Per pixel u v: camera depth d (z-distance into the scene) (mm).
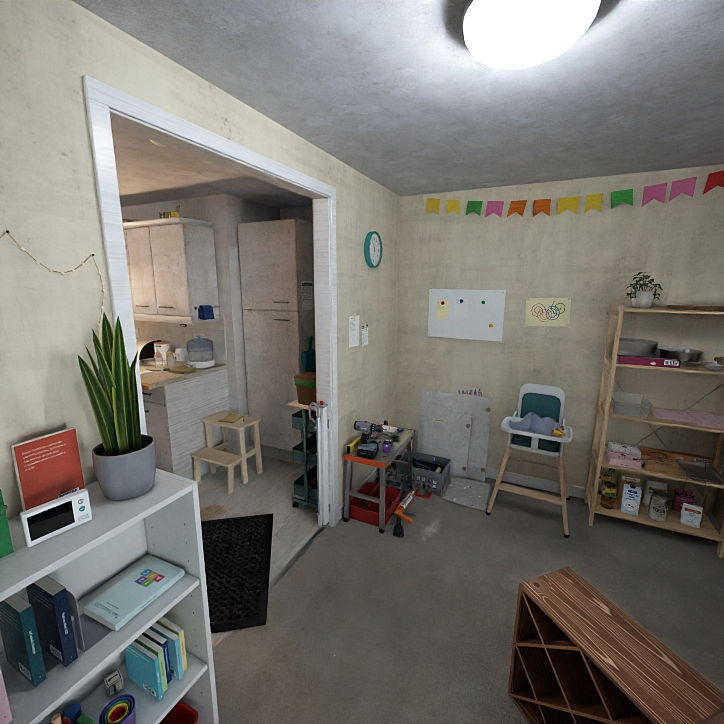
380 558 2240
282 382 3221
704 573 2136
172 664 1160
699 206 2289
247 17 1006
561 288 2690
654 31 1053
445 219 2959
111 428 990
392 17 1003
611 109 1525
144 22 1027
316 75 1286
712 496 2516
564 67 1231
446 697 1490
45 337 964
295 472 3248
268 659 1636
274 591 1996
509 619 1837
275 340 3173
